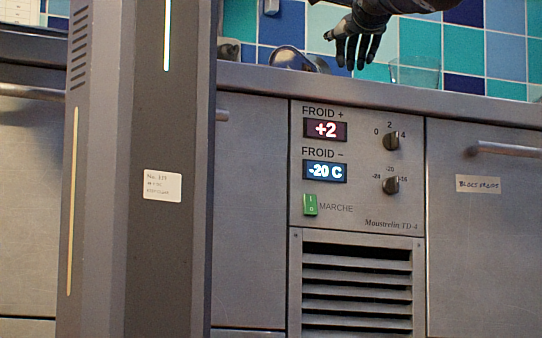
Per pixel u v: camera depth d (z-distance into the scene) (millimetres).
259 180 2087
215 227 2043
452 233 2213
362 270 2197
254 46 2777
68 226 1523
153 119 1526
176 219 1522
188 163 1542
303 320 2081
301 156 2123
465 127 2258
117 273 1475
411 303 2165
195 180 1546
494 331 2214
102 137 1504
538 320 2252
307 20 2839
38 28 2055
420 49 2942
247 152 2086
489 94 2996
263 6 2802
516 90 3027
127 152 1505
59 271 1529
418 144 2215
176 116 1543
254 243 2065
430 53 2950
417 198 2197
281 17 2815
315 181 2126
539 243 2279
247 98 2102
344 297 2167
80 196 1505
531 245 2272
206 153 1559
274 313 2059
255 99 2107
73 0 1585
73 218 1514
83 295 1473
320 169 2128
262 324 2048
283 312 2066
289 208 2101
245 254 2056
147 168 1512
